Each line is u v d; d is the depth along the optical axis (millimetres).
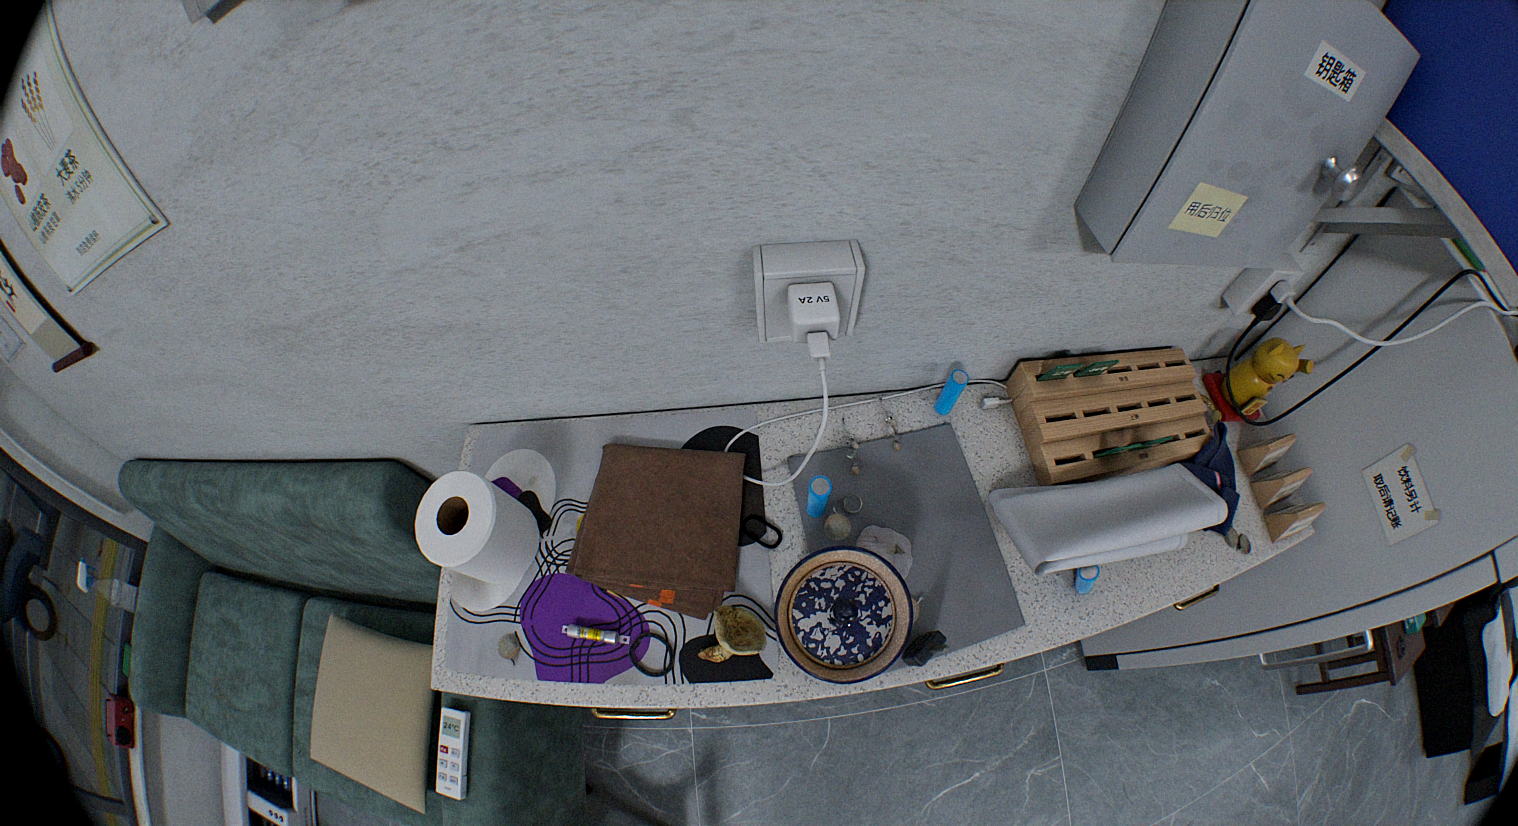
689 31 221
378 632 695
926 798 902
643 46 225
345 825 689
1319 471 452
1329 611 394
